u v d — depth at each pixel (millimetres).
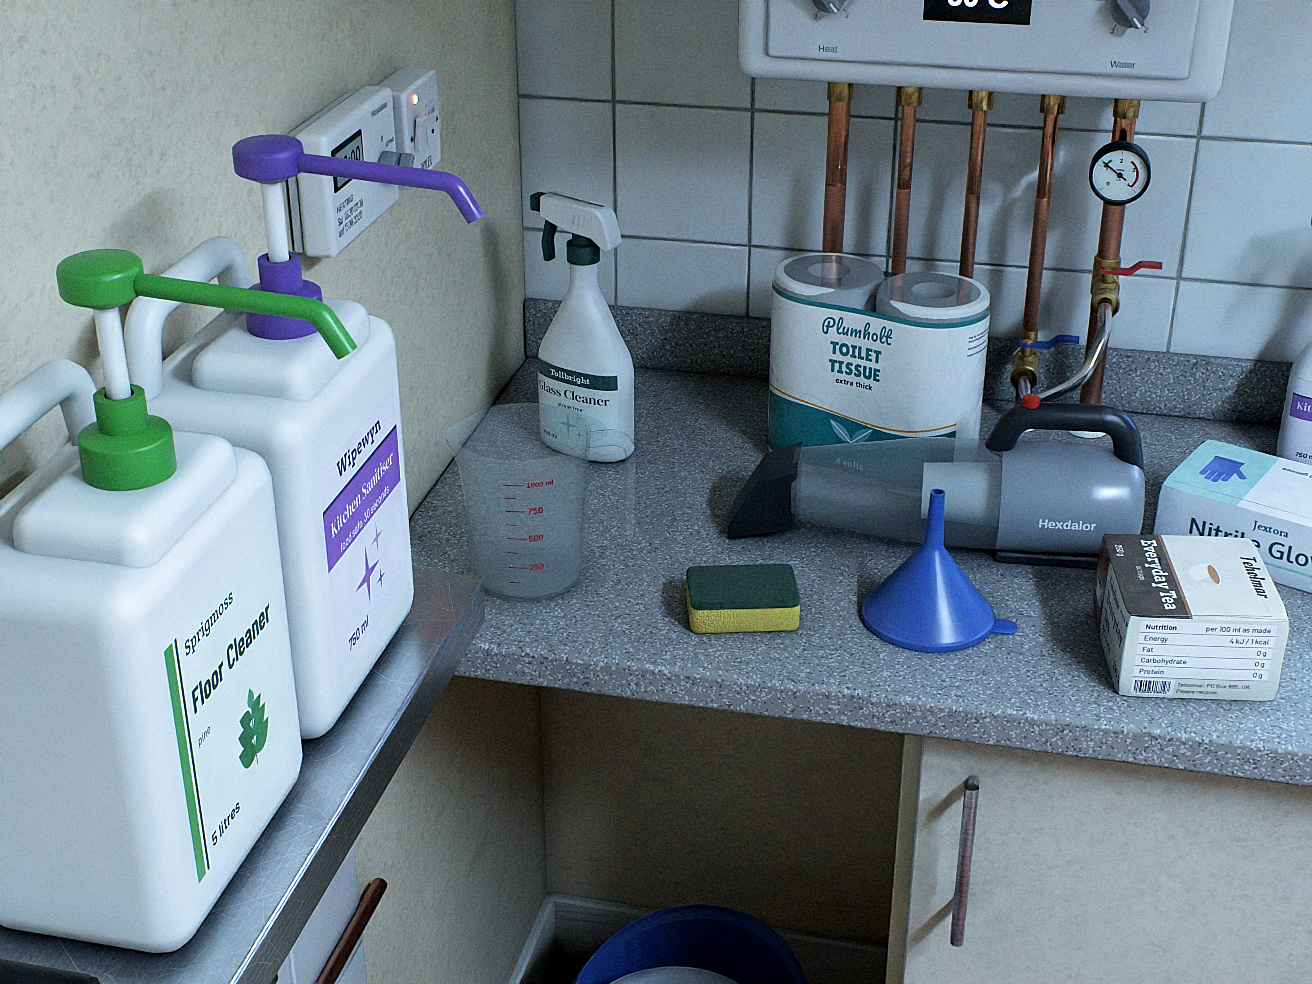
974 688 1482
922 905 1610
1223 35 1499
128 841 938
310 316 870
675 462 1850
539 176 1997
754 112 1908
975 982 1636
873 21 1548
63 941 998
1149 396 1937
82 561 901
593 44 1914
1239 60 1771
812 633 1558
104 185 1126
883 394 1742
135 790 924
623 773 2359
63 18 1060
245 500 991
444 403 1825
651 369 2059
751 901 2407
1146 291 1897
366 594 1189
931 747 1531
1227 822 1497
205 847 983
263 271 1093
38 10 1034
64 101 1071
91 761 918
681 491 1793
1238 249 1855
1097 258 1819
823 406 1783
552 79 1942
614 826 2403
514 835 2277
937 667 1510
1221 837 1505
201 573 944
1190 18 1487
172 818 944
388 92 1482
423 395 1760
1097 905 1566
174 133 1208
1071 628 1564
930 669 1507
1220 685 1458
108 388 916
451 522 1738
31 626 886
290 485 1067
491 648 1544
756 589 1562
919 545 1695
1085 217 1877
